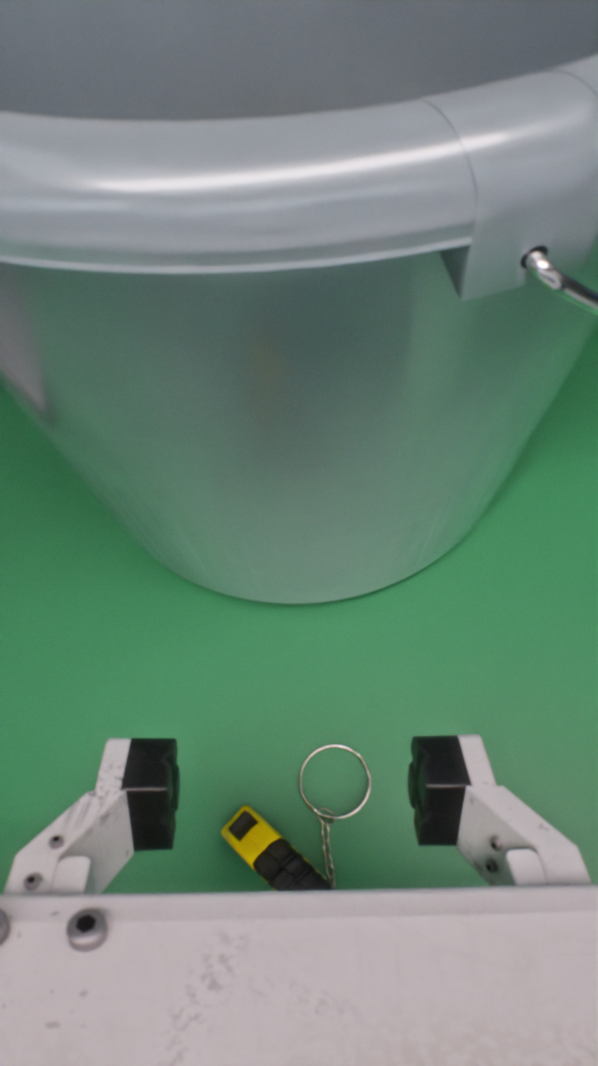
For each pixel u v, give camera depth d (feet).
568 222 0.380
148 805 0.543
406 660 1.163
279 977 0.394
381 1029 0.373
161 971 0.394
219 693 1.151
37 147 0.346
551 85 0.350
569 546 1.226
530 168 0.350
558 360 0.736
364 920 0.421
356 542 0.933
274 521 0.845
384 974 0.396
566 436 1.304
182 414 0.637
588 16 0.899
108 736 1.131
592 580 1.203
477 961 0.403
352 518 0.857
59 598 1.217
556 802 1.078
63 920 0.417
